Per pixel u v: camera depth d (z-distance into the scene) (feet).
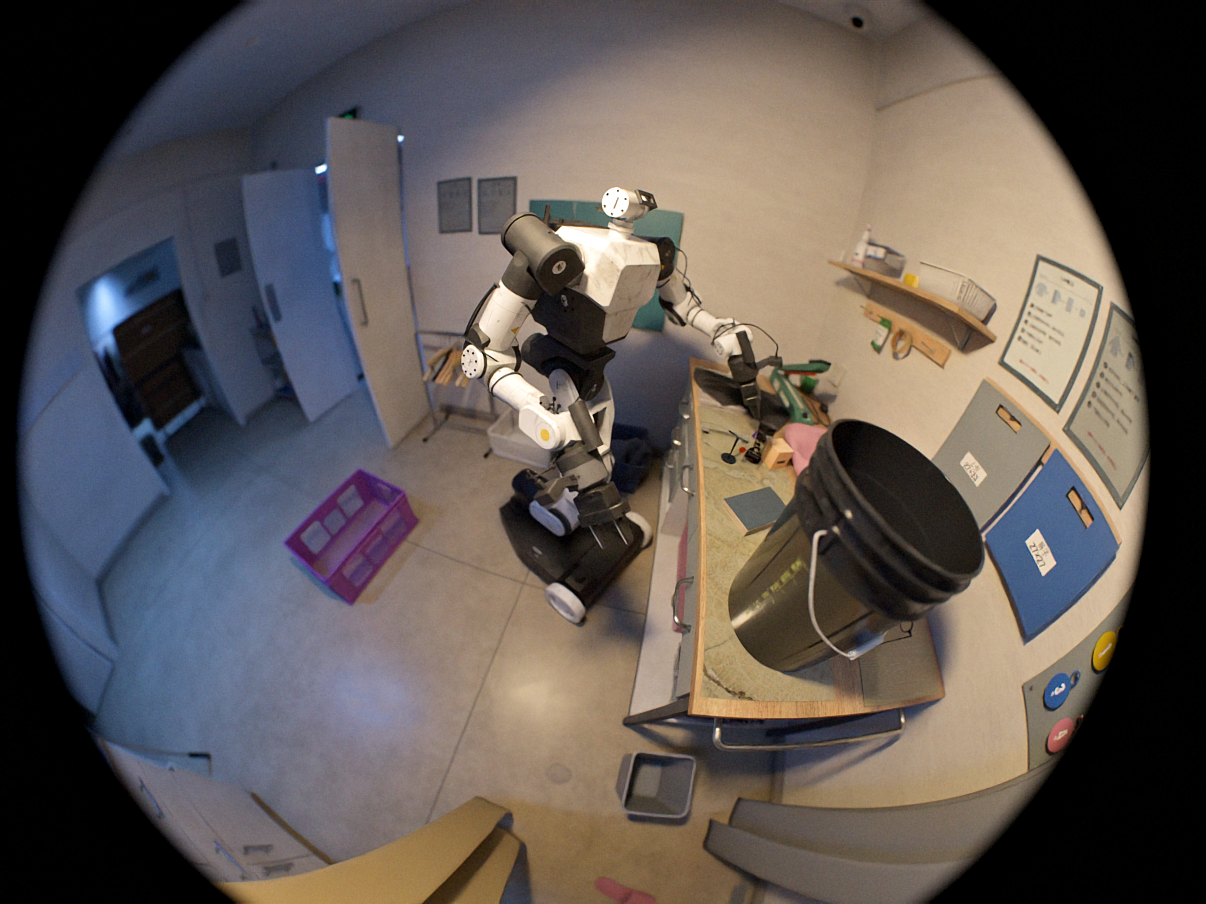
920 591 0.685
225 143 2.434
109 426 2.143
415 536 5.032
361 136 2.929
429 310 6.145
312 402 6.995
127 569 2.288
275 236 4.229
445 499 5.743
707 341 5.263
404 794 2.074
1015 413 0.947
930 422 2.007
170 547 3.318
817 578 1.062
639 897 1.262
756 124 2.725
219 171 2.845
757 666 1.484
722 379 4.378
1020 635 0.573
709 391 4.022
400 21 1.713
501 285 1.856
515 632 4.019
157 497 3.835
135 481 3.088
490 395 6.229
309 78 2.298
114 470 2.372
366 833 1.499
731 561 2.071
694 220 4.025
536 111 3.283
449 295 5.828
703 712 1.303
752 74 2.160
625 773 2.291
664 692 3.150
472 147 3.804
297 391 6.410
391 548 4.657
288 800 1.388
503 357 2.247
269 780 1.468
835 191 2.957
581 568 4.168
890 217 2.306
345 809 1.654
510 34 2.259
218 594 3.173
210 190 2.935
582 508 2.046
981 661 0.822
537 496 1.752
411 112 3.320
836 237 3.416
